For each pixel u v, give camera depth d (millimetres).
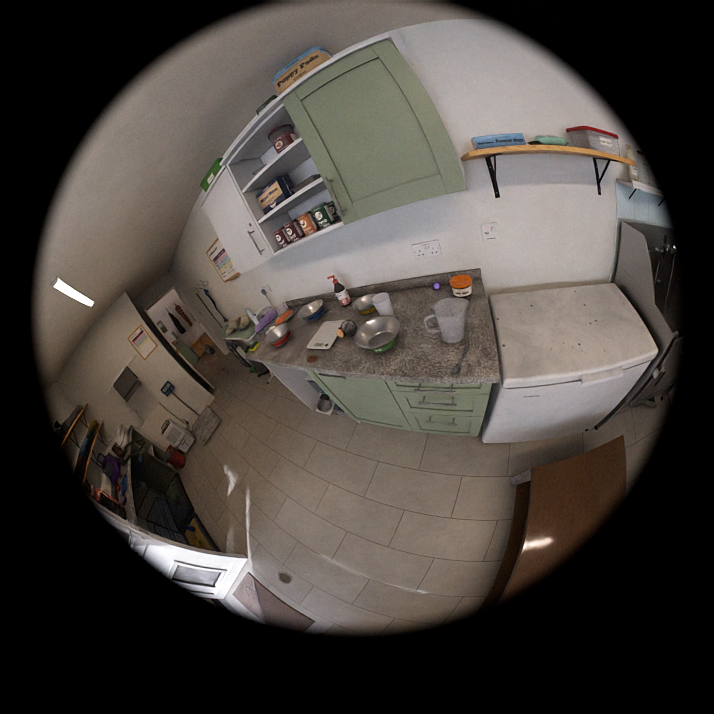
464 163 586
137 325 1592
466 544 401
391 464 1076
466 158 481
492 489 635
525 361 501
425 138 410
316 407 1772
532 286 776
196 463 1445
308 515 864
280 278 1506
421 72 337
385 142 461
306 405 1838
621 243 275
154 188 605
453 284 798
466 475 799
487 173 569
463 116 437
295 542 656
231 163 686
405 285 1099
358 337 829
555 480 288
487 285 904
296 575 377
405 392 801
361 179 577
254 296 1849
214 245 1567
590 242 448
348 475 1100
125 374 1171
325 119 448
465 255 862
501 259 785
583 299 492
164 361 1930
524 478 450
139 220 726
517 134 321
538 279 736
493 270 839
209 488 1118
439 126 362
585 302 476
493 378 481
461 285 767
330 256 1189
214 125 518
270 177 795
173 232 1473
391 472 1024
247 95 431
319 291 1431
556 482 277
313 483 1103
